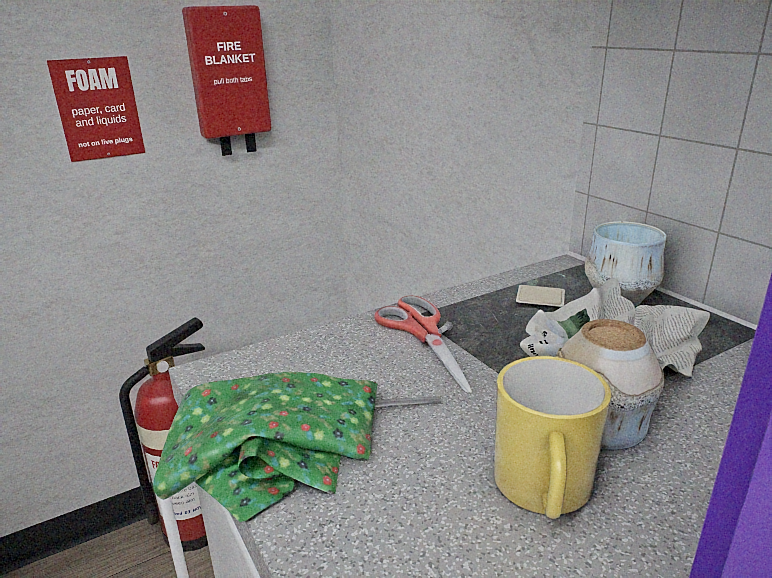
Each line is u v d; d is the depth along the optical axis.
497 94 0.999
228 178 1.442
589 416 0.412
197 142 1.375
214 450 0.488
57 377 1.400
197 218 1.438
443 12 1.069
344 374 0.638
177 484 0.493
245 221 1.503
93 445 1.505
